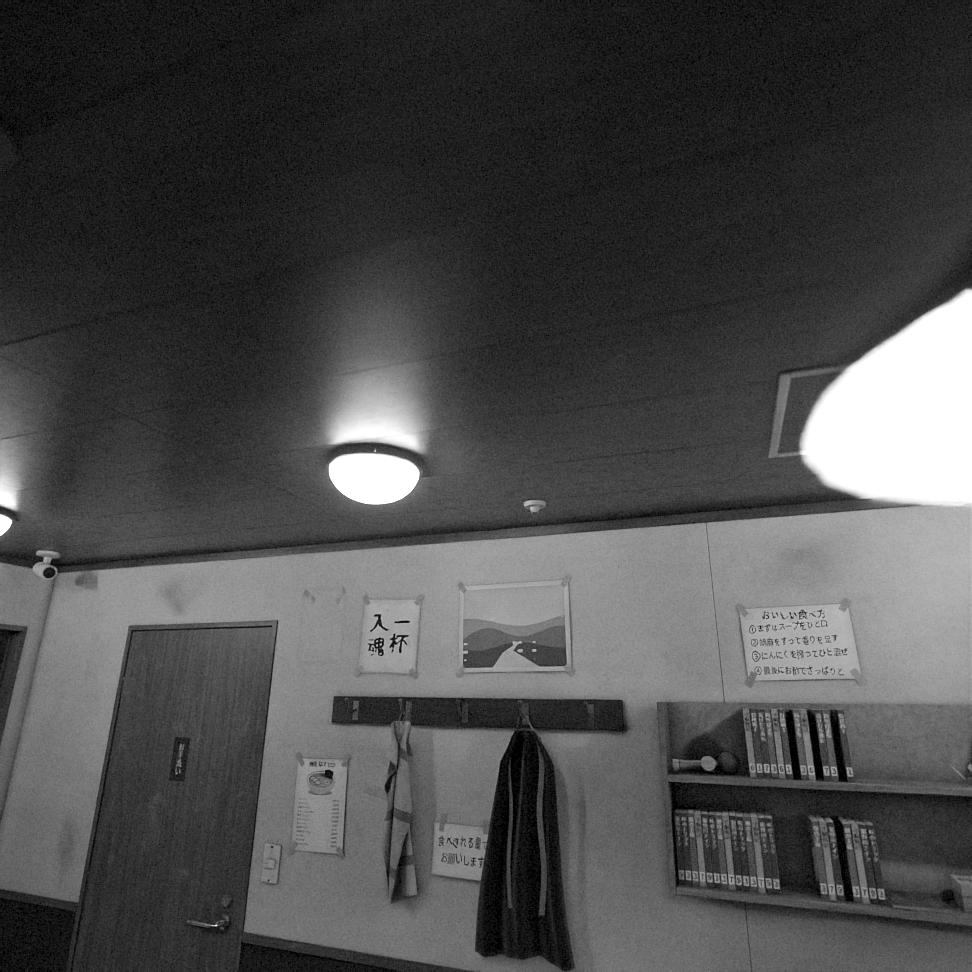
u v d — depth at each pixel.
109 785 2.587
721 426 1.429
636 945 1.777
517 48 0.606
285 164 0.742
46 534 2.481
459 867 2.000
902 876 1.612
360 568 2.476
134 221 0.834
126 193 0.787
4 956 2.516
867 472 0.342
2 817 2.737
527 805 1.931
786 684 1.842
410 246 0.874
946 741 1.663
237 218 0.827
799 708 1.805
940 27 0.580
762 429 1.442
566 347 1.119
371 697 2.273
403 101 0.661
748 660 1.892
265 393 1.303
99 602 2.920
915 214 0.803
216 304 1.009
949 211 0.797
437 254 0.889
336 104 0.666
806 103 0.657
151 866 2.403
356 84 0.643
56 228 0.848
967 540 1.790
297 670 2.437
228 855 2.304
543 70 0.627
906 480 0.351
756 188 0.767
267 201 0.798
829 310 1.002
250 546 2.630
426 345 1.119
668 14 0.573
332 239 0.863
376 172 0.751
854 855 1.571
